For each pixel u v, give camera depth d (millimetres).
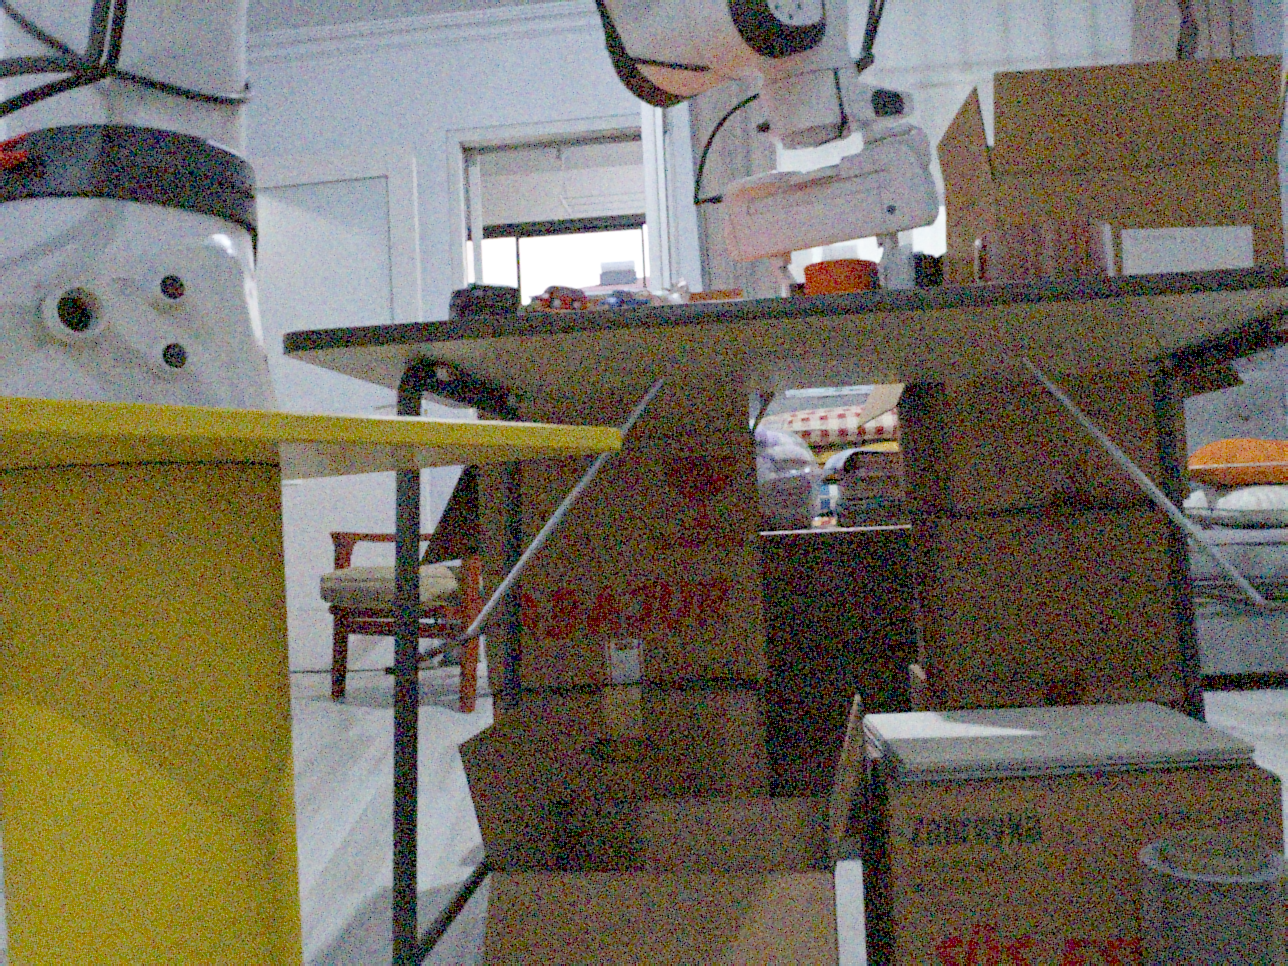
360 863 1870
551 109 4447
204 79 521
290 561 4398
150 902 477
